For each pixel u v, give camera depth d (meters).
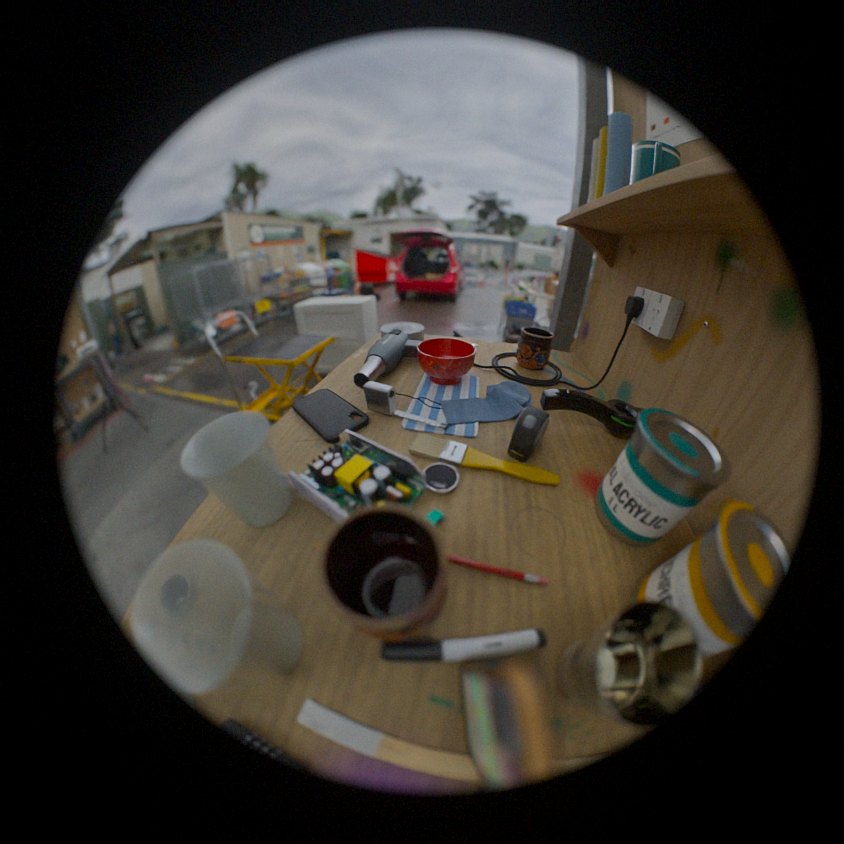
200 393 2.103
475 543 0.234
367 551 0.191
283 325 4.261
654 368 0.361
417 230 4.393
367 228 12.235
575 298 0.691
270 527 0.228
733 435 0.184
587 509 0.264
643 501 0.191
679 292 0.282
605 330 0.553
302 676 0.117
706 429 0.232
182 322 3.148
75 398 1.217
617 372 0.492
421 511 0.265
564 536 0.236
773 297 0.111
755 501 0.134
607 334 0.543
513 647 0.139
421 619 0.116
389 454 0.281
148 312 4.772
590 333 0.642
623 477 0.218
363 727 0.090
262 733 0.065
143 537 0.776
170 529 0.883
